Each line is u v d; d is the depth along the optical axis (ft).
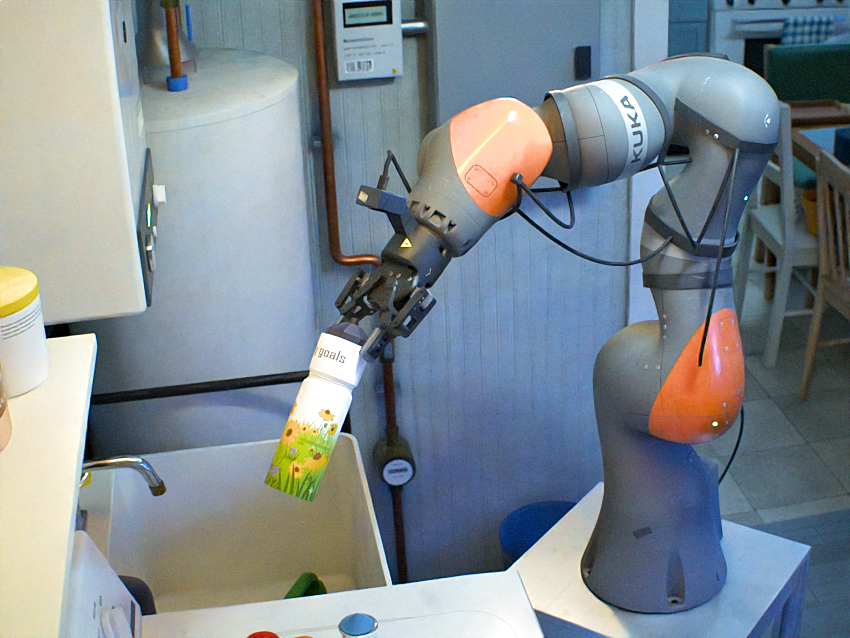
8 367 4.241
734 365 6.054
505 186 5.096
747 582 6.745
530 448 10.653
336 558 8.263
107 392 7.918
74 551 5.576
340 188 9.330
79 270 5.555
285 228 7.816
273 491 7.987
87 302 5.628
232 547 8.075
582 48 8.775
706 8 20.109
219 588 8.162
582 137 5.385
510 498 10.830
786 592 6.817
